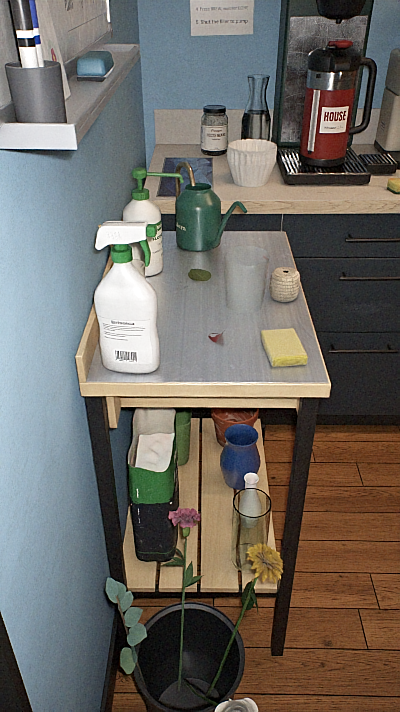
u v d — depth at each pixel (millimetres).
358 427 2223
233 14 1943
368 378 2031
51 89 606
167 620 1282
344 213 1670
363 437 2176
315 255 1766
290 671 1459
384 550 1757
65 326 944
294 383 992
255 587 1382
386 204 1655
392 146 1955
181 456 1689
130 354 986
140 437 1483
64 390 939
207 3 1926
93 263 1178
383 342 1945
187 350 1075
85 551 1115
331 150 1749
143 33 1979
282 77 1845
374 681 1441
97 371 1019
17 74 592
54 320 876
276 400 1136
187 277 1330
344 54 1592
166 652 1330
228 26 1962
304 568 1704
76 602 1042
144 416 1465
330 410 2115
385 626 1558
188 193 1398
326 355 1977
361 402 2092
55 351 882
